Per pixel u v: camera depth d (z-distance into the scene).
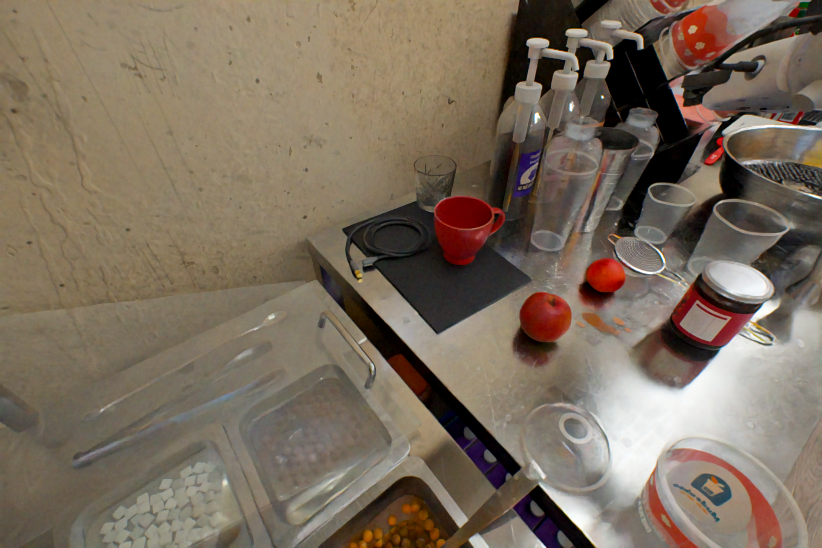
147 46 0.550
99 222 0.628
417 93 0.876
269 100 0.687
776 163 0.863
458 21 0.842
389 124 0.874
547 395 0.503
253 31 0.618
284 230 0.852
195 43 0.580
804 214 0.674
